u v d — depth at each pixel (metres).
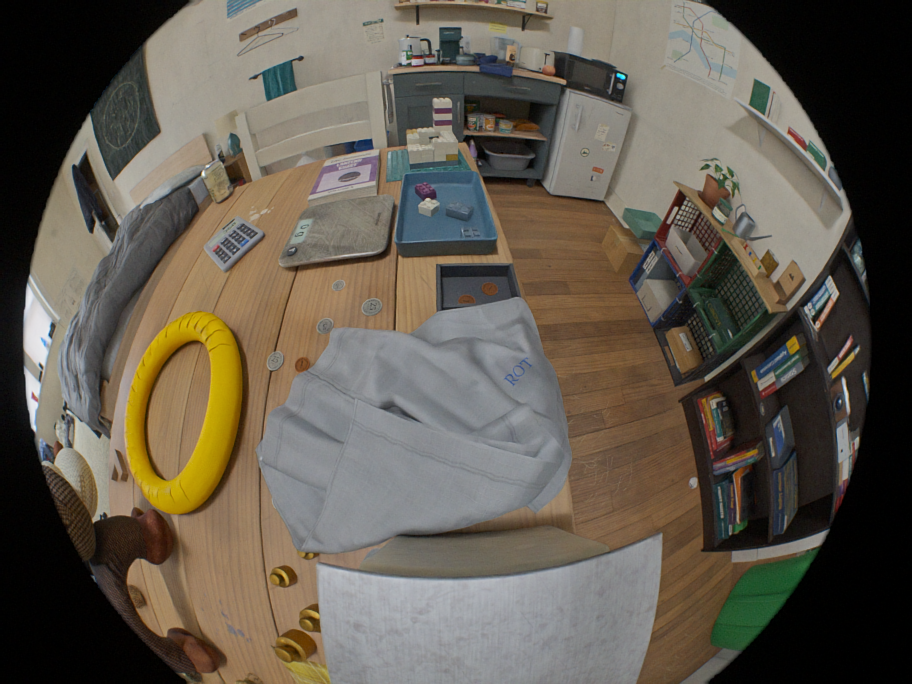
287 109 0.437
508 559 0.099
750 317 0.709
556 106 1.182
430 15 0.852
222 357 0.235
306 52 0.930
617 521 0.757
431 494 0.176
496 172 1.662
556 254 1.428
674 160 0.971
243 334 0.294
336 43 0.938
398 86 1.054
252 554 0.167
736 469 0.636
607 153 1.370
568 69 0.947
